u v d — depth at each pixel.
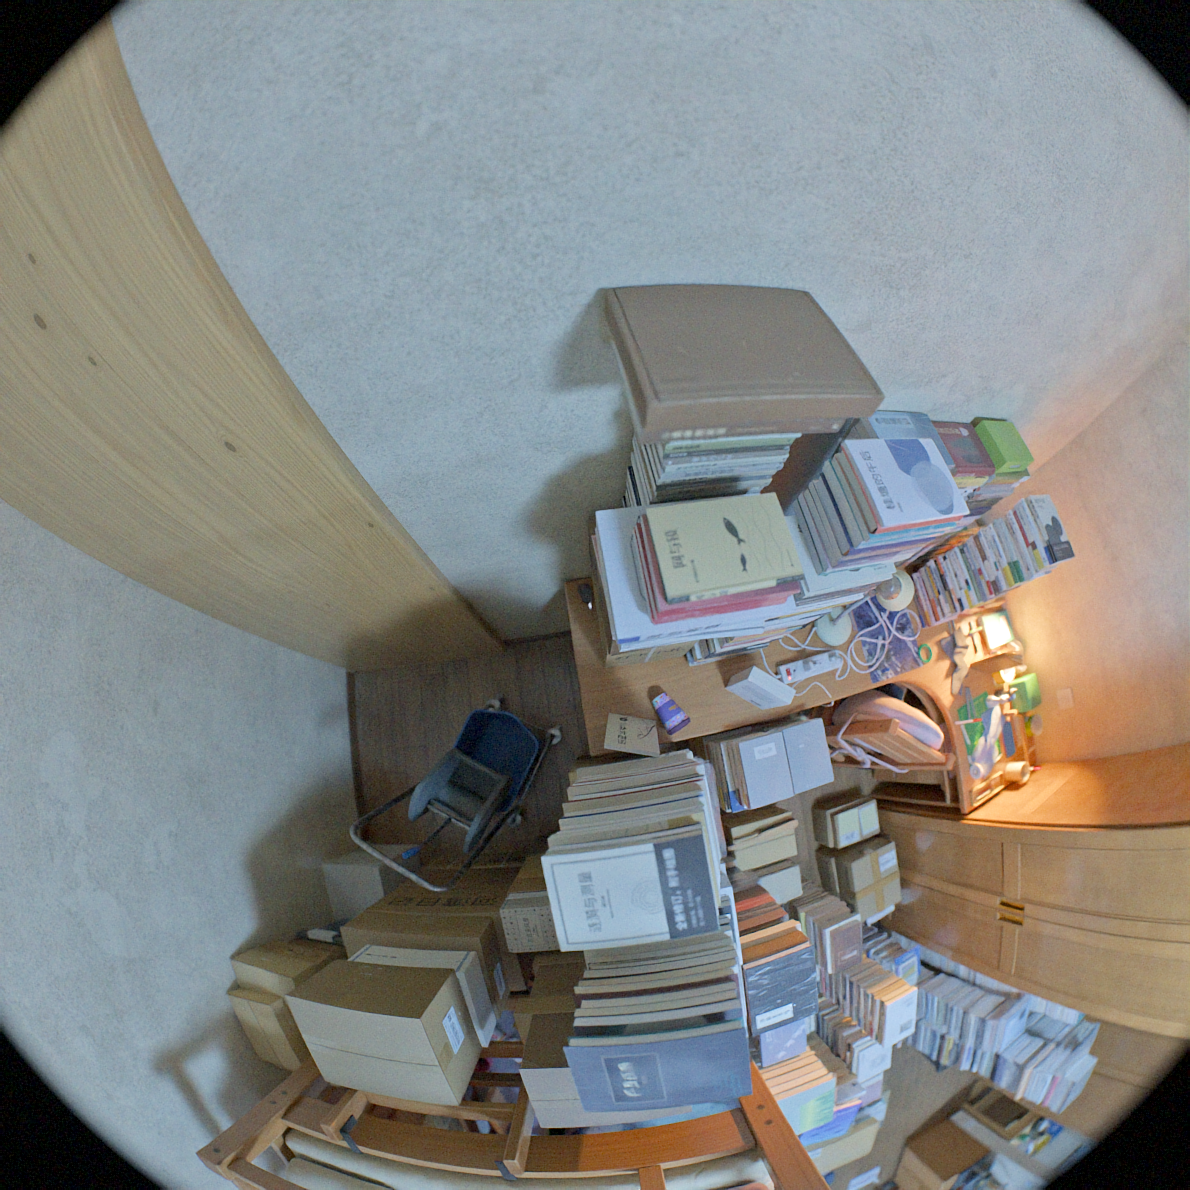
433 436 0.681
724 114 0.255
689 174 0.329
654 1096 0.253
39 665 0.355
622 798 0.704
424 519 0.922
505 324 0.503
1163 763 0.440
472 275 0.421
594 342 0.561
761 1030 0.575
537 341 0.542
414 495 0.829
